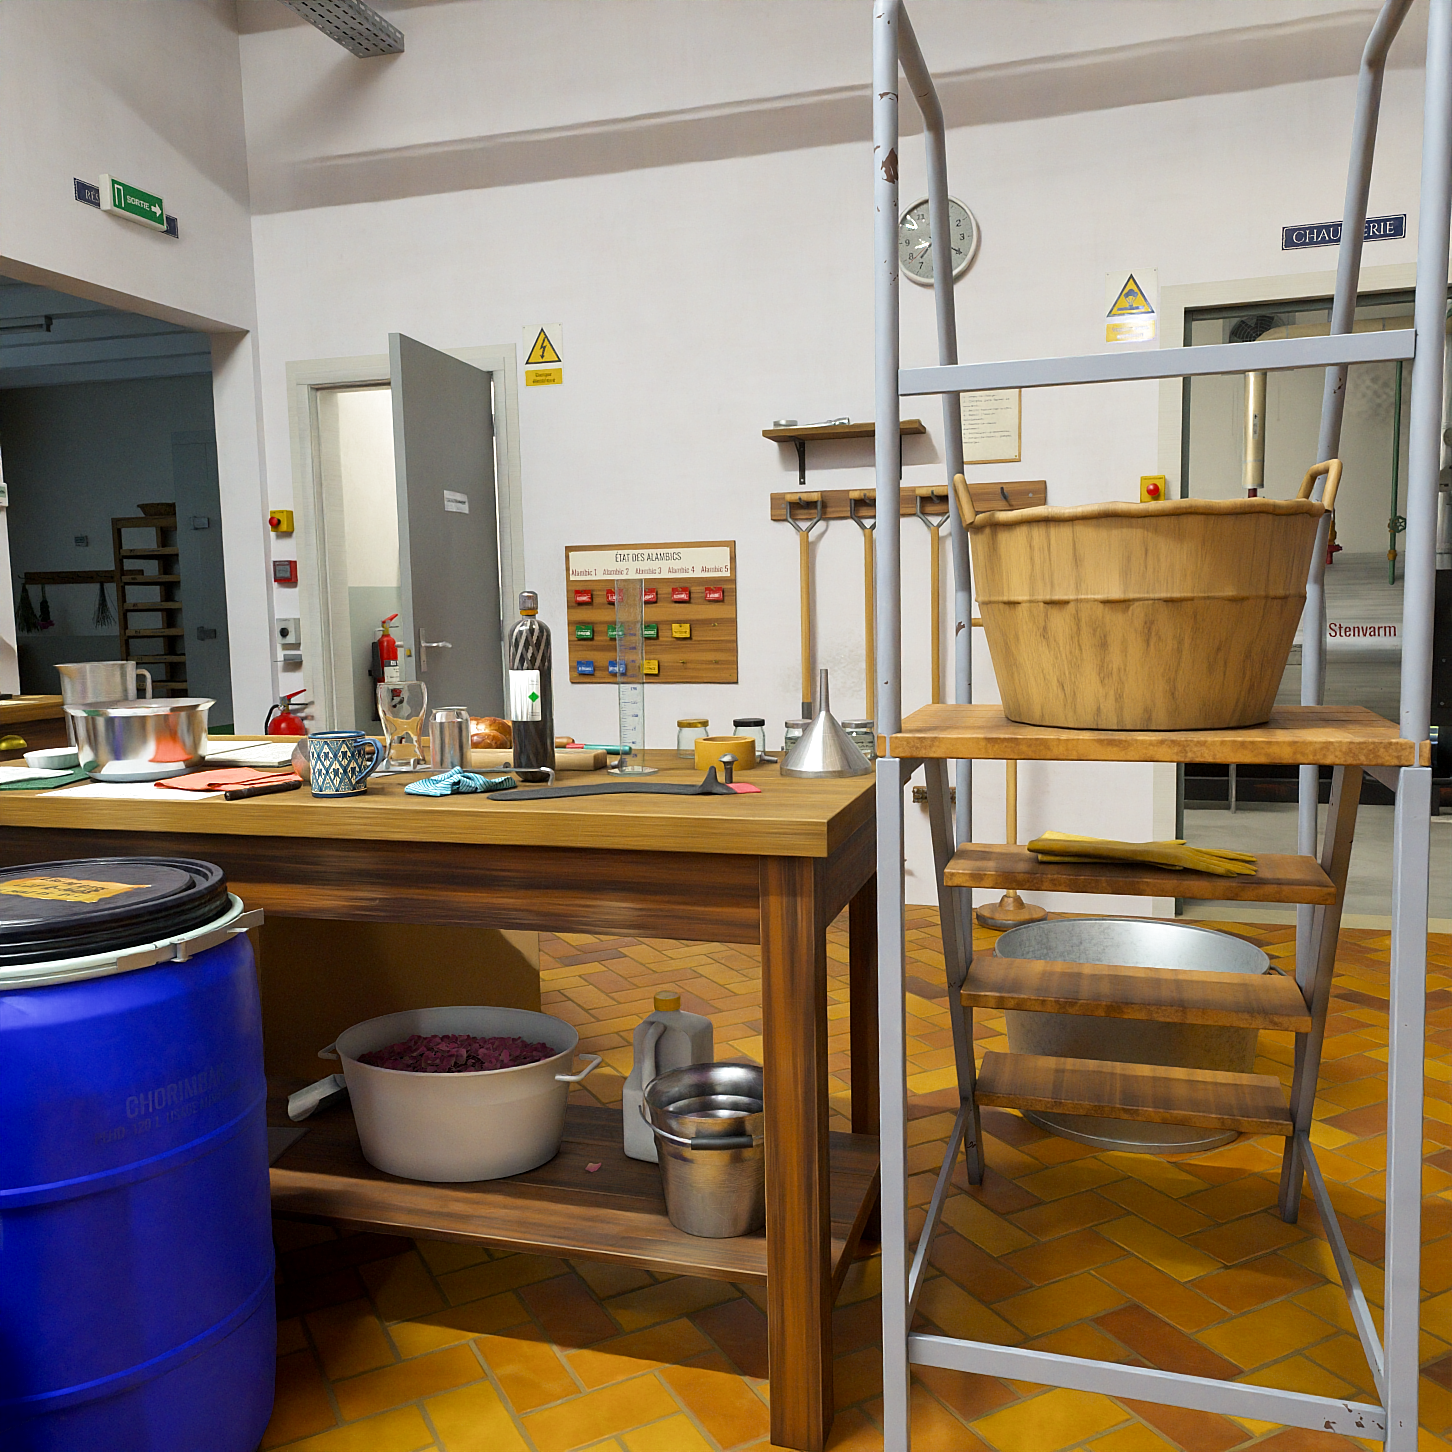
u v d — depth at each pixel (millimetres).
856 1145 2275
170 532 10151
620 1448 1796
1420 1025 1413
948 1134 2792
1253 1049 2751
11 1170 1505
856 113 4613
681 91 4788
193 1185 1628
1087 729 1545
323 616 5463
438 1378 1964
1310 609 2124
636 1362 1991
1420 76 4105
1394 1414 1462
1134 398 4437
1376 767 1540
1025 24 4422
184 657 9621
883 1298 1625
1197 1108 2287
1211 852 1938
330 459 5506
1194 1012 2060
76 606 10482
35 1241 1519
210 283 5130
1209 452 7899
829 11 4606
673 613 4981
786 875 1704
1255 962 2887
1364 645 6602
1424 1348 2000
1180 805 4575
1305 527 1502
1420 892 1400
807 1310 1757
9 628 4220
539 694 2027
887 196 1492
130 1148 1562
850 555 4776
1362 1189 2516
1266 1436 1802
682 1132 1930
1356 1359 1973
